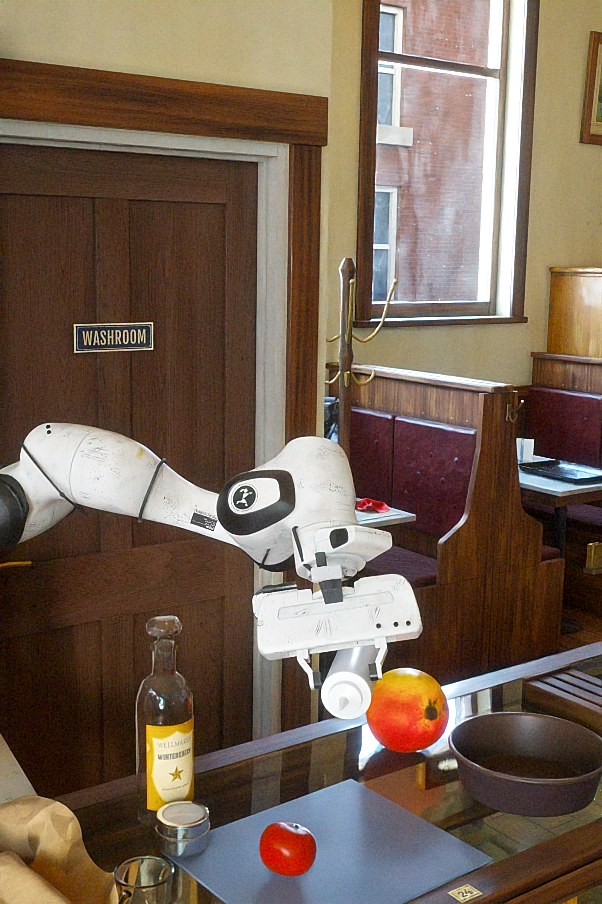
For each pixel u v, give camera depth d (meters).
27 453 1.540
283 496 1.399
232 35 2.787
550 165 6.214
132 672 2.990
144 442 2.920
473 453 4.644
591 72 6.224
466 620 4.700
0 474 1.550
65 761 2.927
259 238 3.000
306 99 2.913
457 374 6.040
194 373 2.977
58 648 2.865
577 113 6.277
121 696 2.981
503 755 1.578
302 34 2.906
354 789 1.469
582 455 6.023
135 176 2.776
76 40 2.554
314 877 1.260
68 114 2.542
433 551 4.985
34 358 2.708
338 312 5.502
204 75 2.758
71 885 1.210
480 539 4.675
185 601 3.054
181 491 1.565
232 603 3.148
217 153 2.863
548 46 6.066
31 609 2.789
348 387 3.561
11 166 2.589
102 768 2.994
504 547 4.770
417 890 1.238
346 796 1.450
